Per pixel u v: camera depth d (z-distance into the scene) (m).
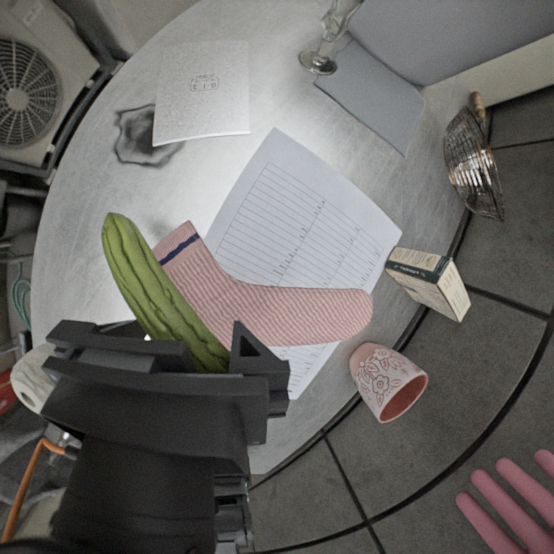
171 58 0.087
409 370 0.170
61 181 0.098
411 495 0.131
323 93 0.141
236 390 0.052
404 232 0.219
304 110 0.146
